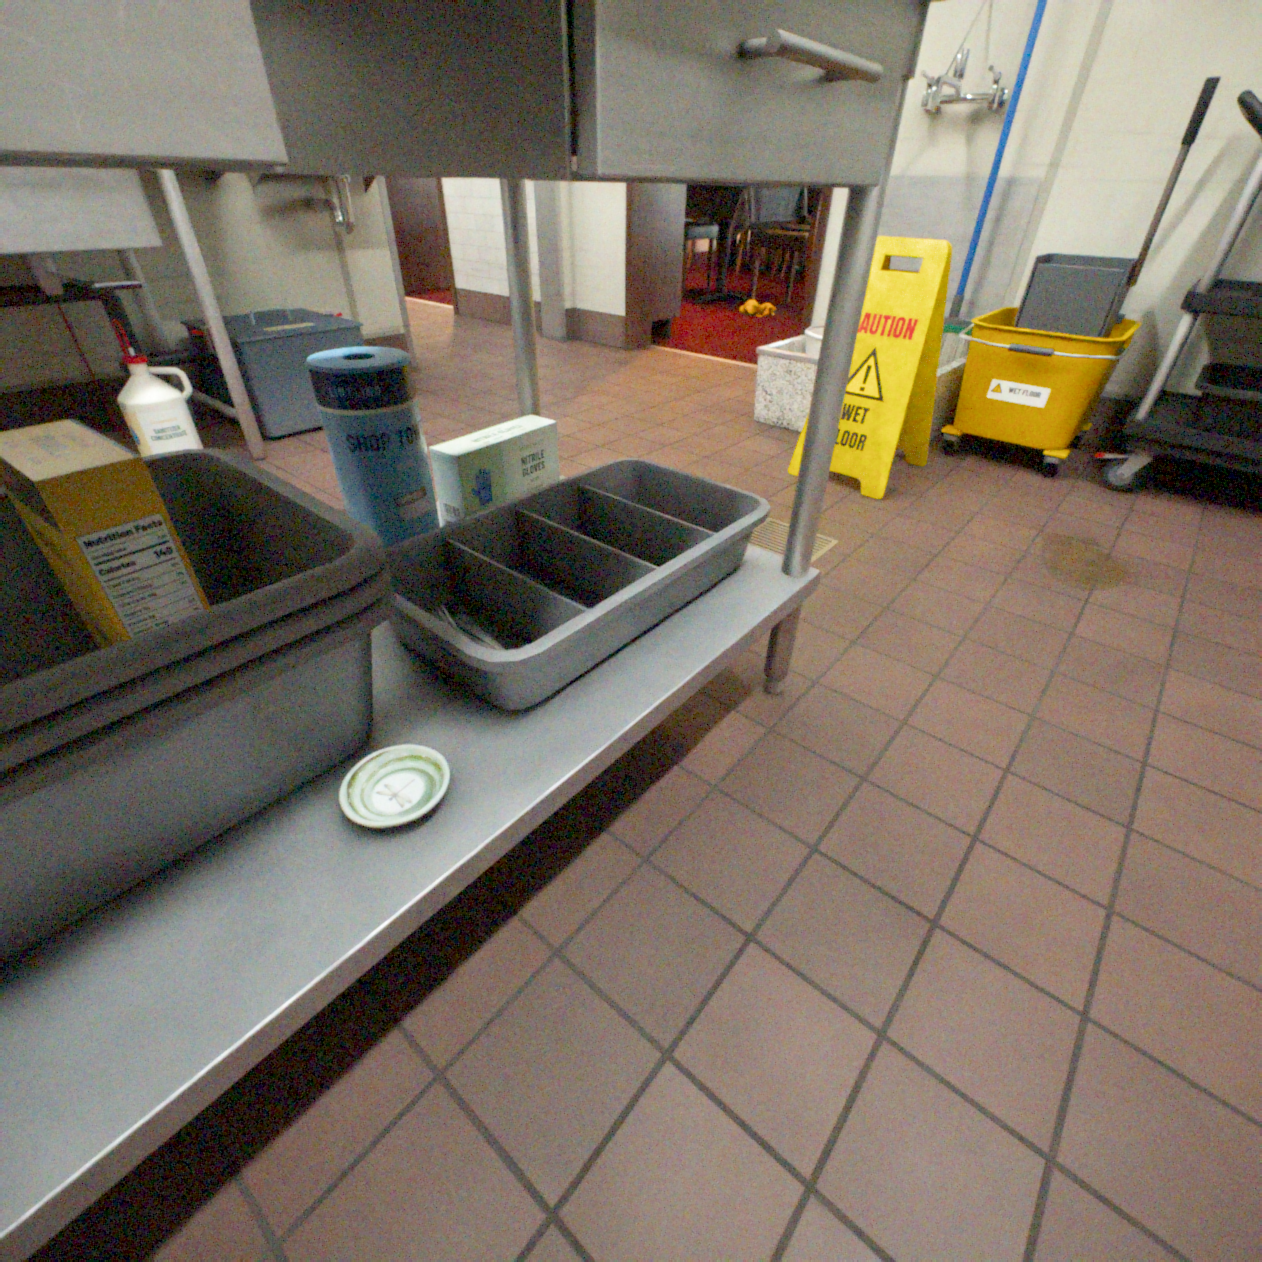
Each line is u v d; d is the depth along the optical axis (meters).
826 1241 0.519
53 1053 0.413
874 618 1.276
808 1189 0.546
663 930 0.733
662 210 3.170
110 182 1.438
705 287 5.389
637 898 0.765
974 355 1.880
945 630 1.246
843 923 0.744
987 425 1.941
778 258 5.942
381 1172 0.549
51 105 0.202
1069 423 1.821
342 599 0.504
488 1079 0.608
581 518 1.003
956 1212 0.535
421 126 0.437
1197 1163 0.566
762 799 0.893
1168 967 0.710
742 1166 0.558
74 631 0.661
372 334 2.644
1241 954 0.724
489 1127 0.577
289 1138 0.567
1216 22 1.638
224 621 0.438
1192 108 1.726
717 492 0.968
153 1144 0.397
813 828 0.854
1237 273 1.805
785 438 2.182
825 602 1.321
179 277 2.092
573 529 1.001
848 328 0.740
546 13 0.343
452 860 0.536
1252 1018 0.667
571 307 3.399
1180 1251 0.519
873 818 0.870
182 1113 0.405
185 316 2.143
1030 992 0.684
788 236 4.072
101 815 0.454
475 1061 0.620
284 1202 0.532
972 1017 0.662
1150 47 1.727
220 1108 0.584
